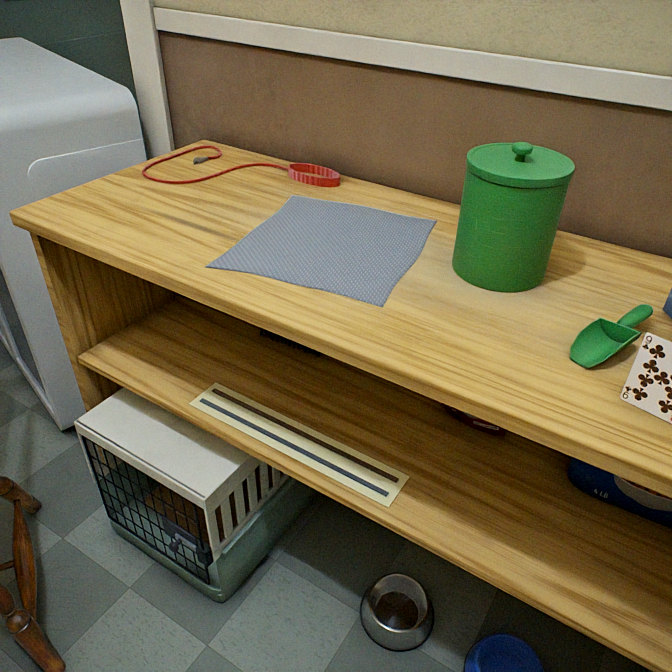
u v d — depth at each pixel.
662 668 0.745
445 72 0.995
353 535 1.421
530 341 0.758
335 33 1.068
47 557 1.357
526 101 0.957
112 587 1.301
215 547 1.150
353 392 1.150
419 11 0.978
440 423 1.086
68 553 1.366
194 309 1.372
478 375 0.701
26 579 1.205
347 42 1.064
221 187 1.146
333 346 0.752
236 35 1.184
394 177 1.158
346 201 1.106
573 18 0.866
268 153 1.300
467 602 1.291
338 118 1.161
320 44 1.094
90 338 1.236
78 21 2.106
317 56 1.120
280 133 1.256
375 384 1.171
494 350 0.741
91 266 1.177
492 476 0.988
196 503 1.079
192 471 1.109
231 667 1.171
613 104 0.892
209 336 1.288
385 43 1.027
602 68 0.871
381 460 1.010
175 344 1.262
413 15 0.987
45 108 1.246
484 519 0.918
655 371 0.633
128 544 1.388
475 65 0.963
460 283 0.872
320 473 0.984
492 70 0.953
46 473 1.554
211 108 1.326
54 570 1.331
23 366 1.811
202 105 1.336
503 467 1.004
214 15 1.193
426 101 1.047
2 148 1.214
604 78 0.874
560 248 0.970
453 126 1.043
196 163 1.246
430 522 0.911
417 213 1.069
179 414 1.105
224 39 1.205
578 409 0.657
